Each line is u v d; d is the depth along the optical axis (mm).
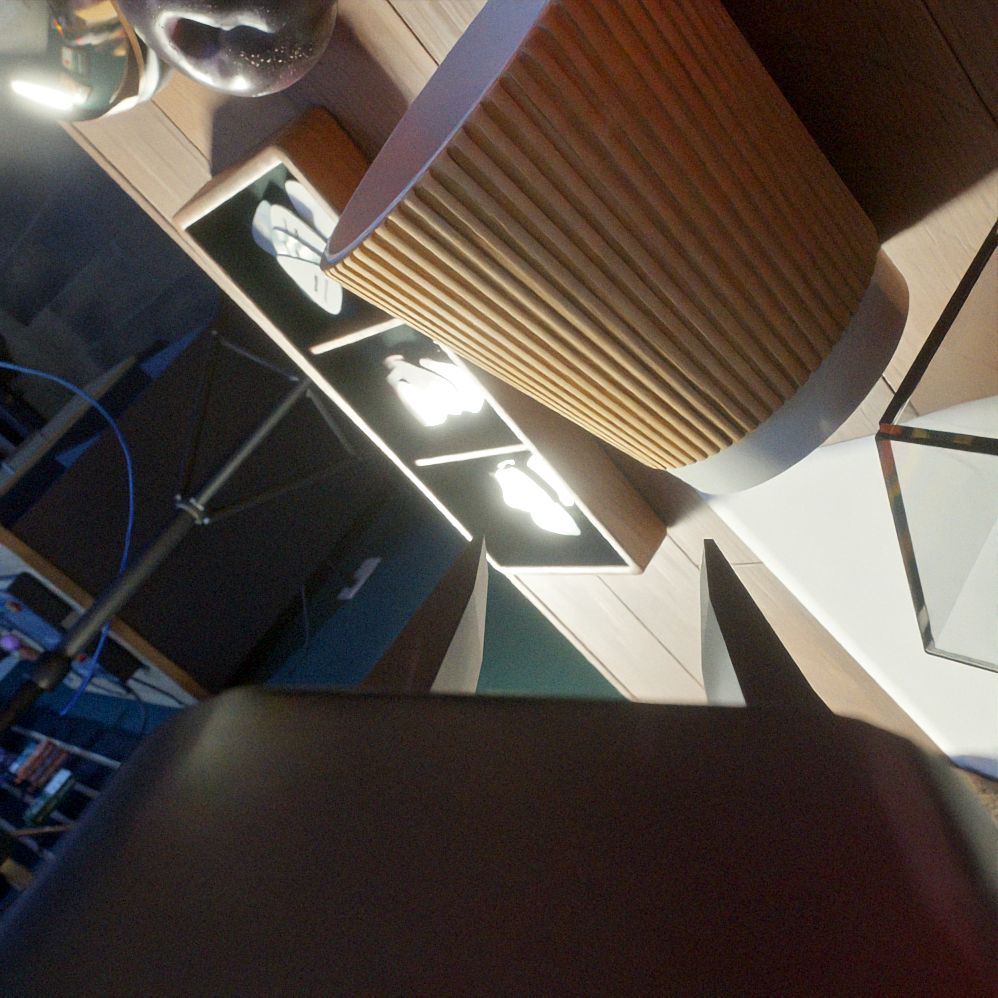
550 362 248
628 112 217
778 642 165
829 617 441
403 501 2682
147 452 2413
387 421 488
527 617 1831
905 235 285
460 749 53
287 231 420
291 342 464
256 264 456
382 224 223
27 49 363
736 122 231
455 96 298
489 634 1882
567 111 212
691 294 235
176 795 50
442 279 232
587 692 1554
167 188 473
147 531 2401
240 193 433
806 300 243
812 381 252
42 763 3147
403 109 352
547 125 212
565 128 212
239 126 409
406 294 242
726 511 423
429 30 321
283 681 2389
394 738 54
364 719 56
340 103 367
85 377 3754
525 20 288
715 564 181
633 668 588
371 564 2507
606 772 51
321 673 2274
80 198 2758
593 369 247
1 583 2406
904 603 406
